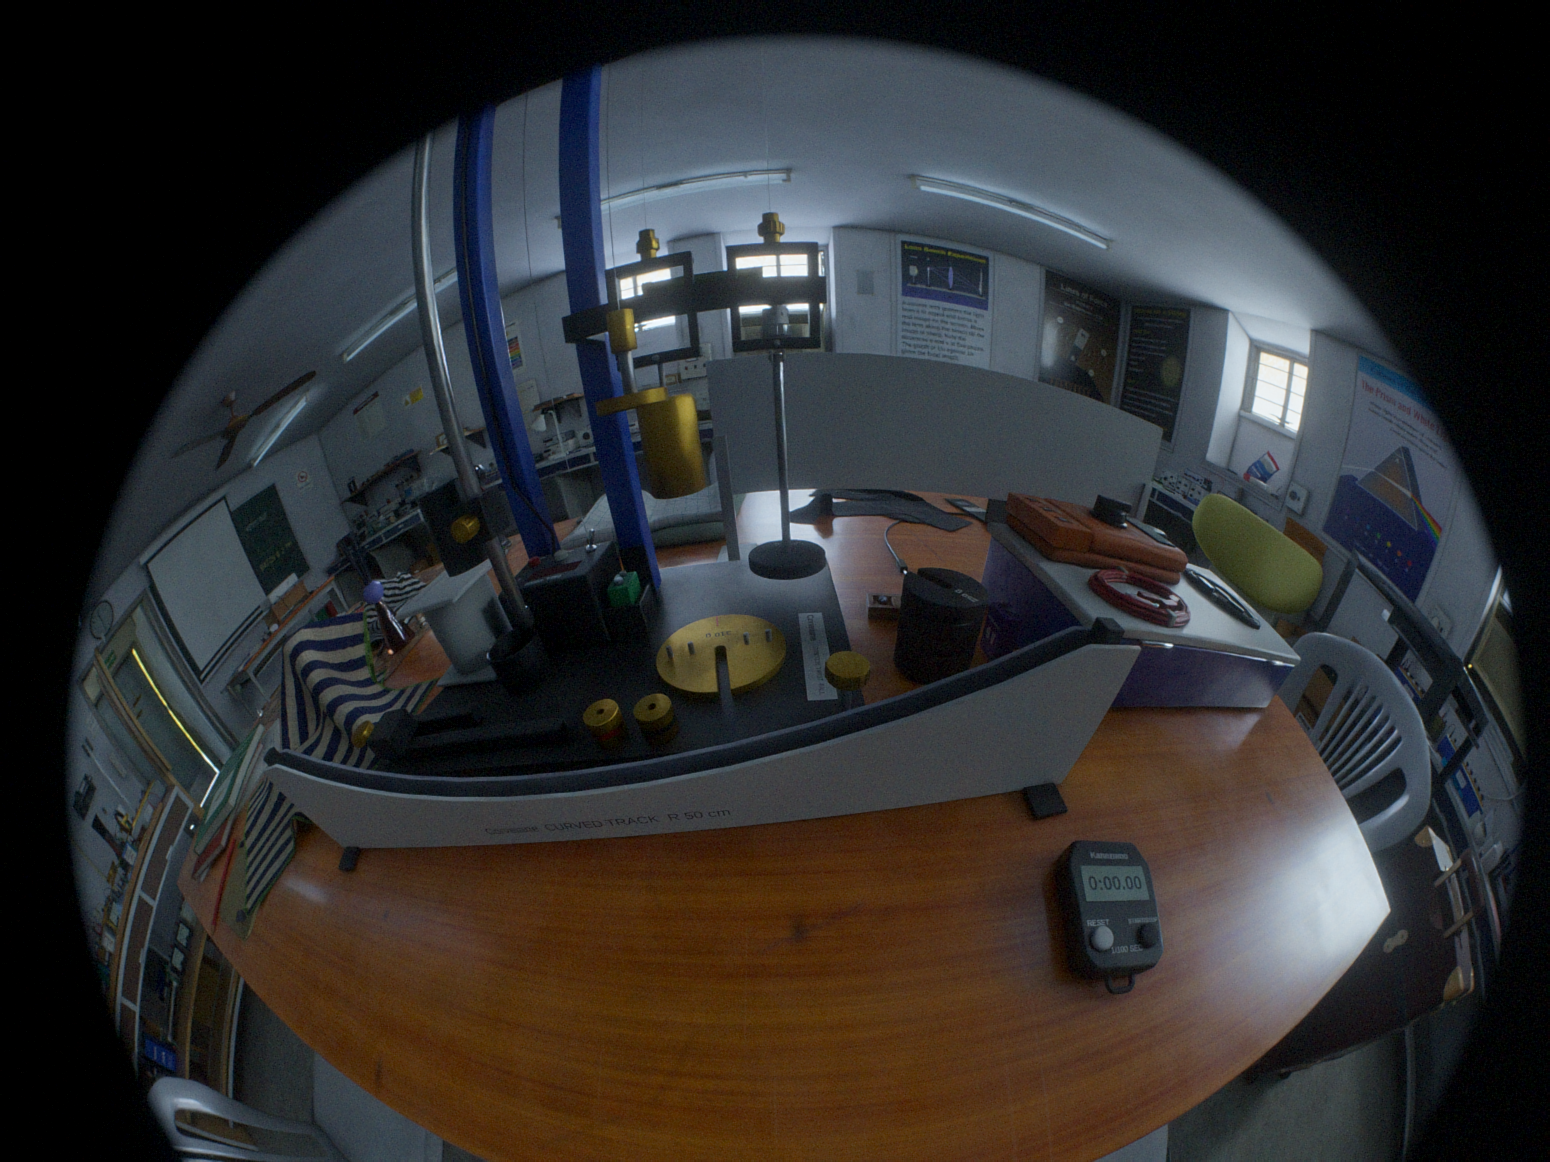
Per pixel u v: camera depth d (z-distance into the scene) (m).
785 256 1.620
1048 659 0.170
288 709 0.229
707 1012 0.164
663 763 0.199
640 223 0.915
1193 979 0.142
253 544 1.124
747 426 0.324
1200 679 0.243
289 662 0.210
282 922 0.160
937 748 0.190
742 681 0.252
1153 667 0.236
